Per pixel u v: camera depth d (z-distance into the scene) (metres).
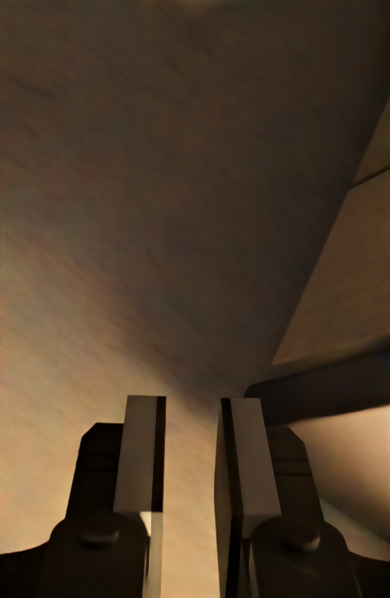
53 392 0.490
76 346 0.504
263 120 0.625
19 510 0.461
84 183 0.533
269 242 0.599
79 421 0.494
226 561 0.111
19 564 0.098
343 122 0.670
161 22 0.598
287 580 0.091
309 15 0.682
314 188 0.635
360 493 0.501
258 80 0.633
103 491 0.115
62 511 0.474
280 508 0.113
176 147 0.577
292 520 0.102
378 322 0.435
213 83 0.609
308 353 0.480
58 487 0.477
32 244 0.505
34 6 0.545
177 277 0.553
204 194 0.580
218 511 0.131
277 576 0.091
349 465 0.470
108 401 0.506
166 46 0.595
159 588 0.109
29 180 0.514
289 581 0.091
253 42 0.640
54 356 0.495
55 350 0.497
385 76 0.713
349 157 0.663
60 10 0.555
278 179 0.618
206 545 0.516
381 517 0.522
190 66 0.601
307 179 0.633
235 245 0.583
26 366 0.485
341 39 0.695
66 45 0.551
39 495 0.470
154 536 0.106
